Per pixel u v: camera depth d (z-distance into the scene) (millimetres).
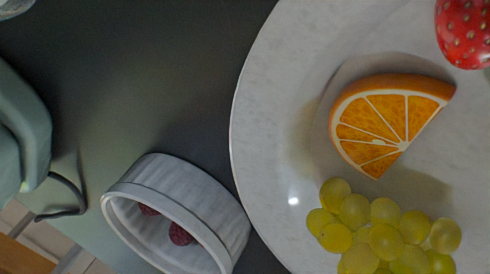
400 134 245
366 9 201
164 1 284
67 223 651
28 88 416
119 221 443
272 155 294
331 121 260
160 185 379
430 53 216
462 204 269
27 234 2018
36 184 512
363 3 197
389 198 294
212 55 296
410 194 283
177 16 287
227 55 289
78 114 429
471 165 247
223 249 381
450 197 269
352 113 250
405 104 230
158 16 295
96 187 520
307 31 218
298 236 343
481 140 234
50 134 456
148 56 326
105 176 490
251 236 428
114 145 436
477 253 290
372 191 297
